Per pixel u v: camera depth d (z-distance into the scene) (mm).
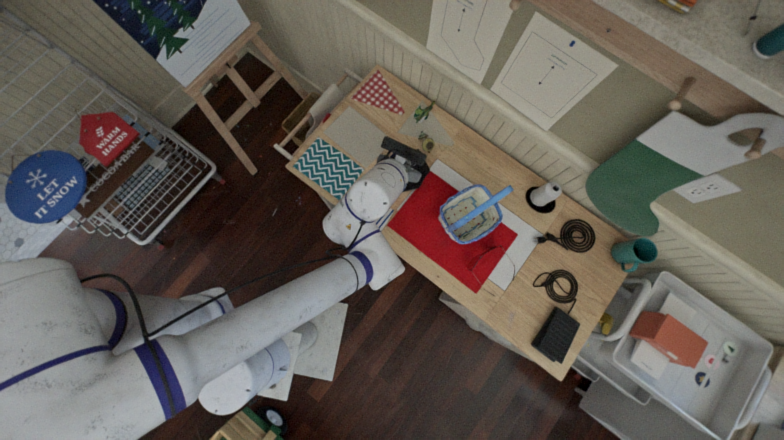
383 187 672
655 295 1070
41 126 1428
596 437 1631
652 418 1223
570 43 675
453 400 1661
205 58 1280
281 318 538
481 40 829
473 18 791
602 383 1543
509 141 1101
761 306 959
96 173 1360
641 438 1209
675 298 1030
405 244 1069
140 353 410
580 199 1108
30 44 1234
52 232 1823
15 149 1405
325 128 1152
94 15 1338
